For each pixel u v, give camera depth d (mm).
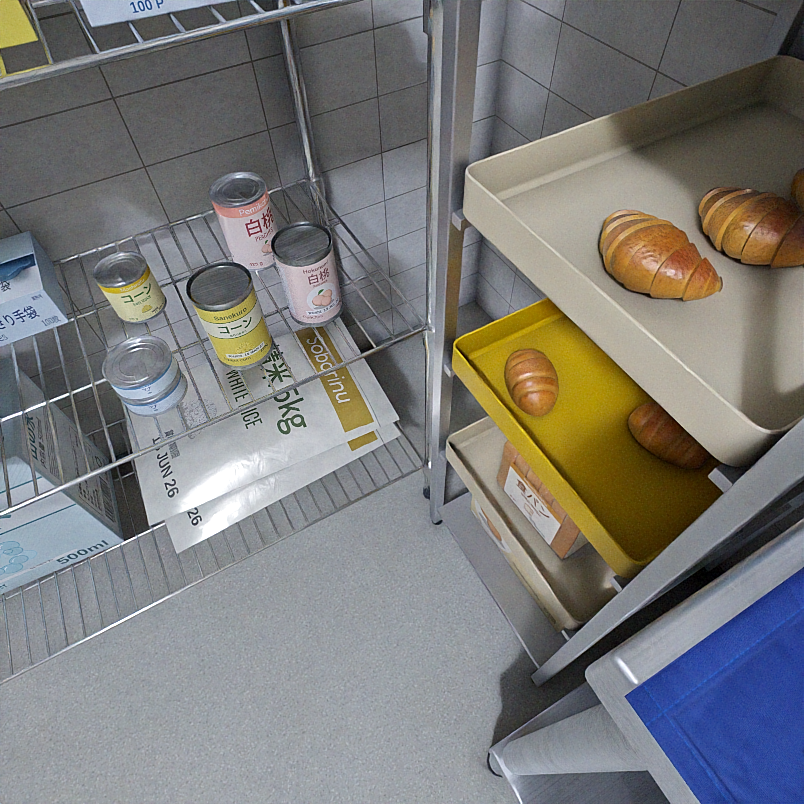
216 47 743
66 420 917
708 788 152
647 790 673
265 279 1068
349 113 906
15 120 692
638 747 184
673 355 327
